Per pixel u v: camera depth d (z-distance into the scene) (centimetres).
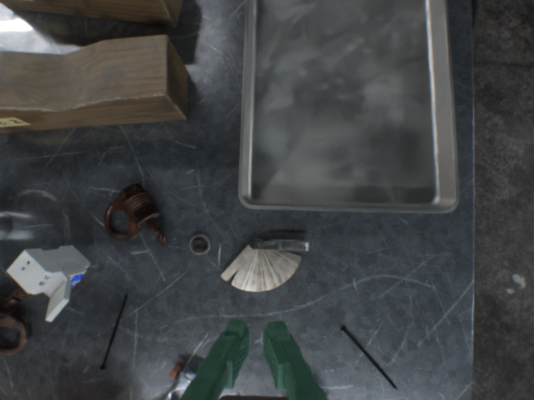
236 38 45.9
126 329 41.6
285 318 40.7
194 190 43.4
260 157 43.3
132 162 44.4
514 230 122.0
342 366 39.5
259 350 40.3
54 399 41.0
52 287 36.2
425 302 39.9
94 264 42.9
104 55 37.0
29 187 44.9
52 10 47.3
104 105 37.8
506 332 117.6
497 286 119.8
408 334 39.5
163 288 42.0
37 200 44.6
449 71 39.9
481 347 117.5
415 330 39.6
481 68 130.8
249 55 43.2
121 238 42.0
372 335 39.8
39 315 42.5
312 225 41.9
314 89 44.1
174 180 43.7
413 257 40.7
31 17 48.4
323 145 43.0
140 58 36.7
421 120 42.7
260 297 41.2
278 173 42.9
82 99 37.5
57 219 44.0
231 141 44.0
